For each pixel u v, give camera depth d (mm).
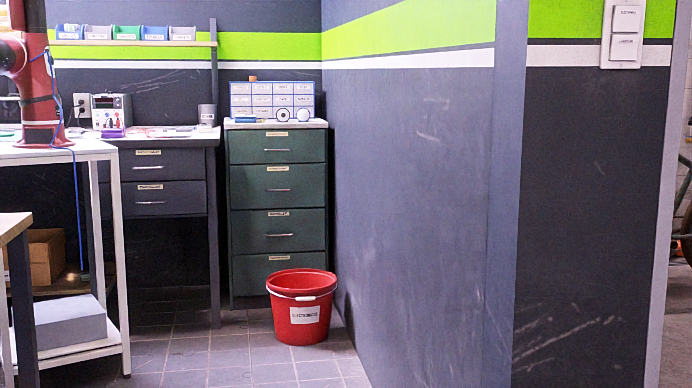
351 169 2792
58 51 3356
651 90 1177
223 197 3620
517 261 1194
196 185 2904
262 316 3225
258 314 3251
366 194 2498
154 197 2884
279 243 3257
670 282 3721
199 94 3503
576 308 1230
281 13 3499
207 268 3676
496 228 1279
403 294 1996
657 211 1223
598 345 1252
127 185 2856
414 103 1814
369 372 2546
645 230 1225
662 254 1238
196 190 2908
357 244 2710
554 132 1162
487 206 1319
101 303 2848
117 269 2495
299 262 3291
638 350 1268
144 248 3600
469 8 1385
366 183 2491
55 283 3179
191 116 3517
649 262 1238
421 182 1771
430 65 1661
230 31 3473
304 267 3300
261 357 2766
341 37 2936
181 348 2857
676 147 1204
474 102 1372
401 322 2031
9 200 3445
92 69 3397
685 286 3648
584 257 1214
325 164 3243
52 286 3136
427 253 1736
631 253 1229
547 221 1190
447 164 1554
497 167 1265
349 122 2805
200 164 2891
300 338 2866
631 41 1139
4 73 2297
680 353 2819
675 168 1211
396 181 2038
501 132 1242
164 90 3471
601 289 1232
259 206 3208
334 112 3196
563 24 1130
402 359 2033
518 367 1233
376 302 2380
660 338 1270
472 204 1401
